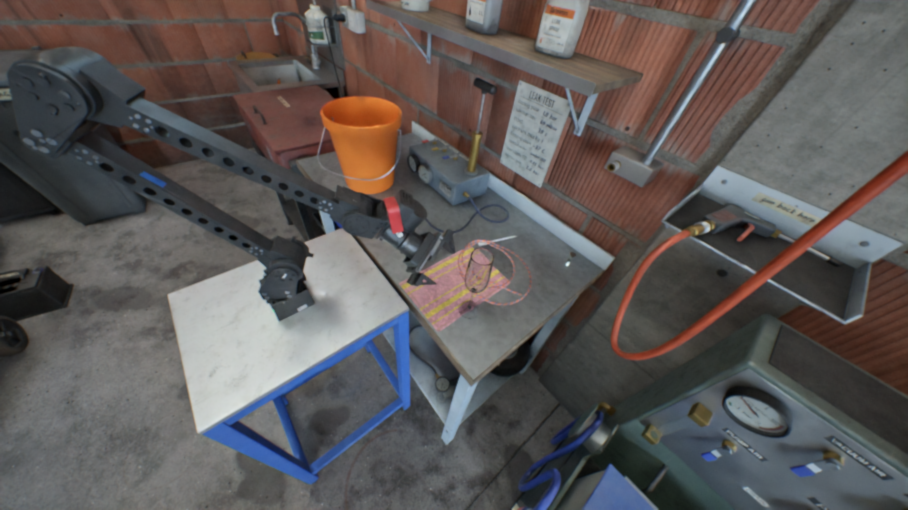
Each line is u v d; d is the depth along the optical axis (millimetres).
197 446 1235
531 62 671
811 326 650
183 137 429
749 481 564
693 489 677
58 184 1783
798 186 566
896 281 537
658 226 809
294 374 642
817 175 543
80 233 1951
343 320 742
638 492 657
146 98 2214
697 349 841
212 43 2257
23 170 1666
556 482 651
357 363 1536
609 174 855
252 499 1138
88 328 1528
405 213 583
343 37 1749
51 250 1837
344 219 564
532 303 837
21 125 368
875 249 521
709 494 649
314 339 701
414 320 1487
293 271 633
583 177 921
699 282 767
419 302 798
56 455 1174
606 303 1021
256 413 1337
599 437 767
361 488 1191
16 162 1632
